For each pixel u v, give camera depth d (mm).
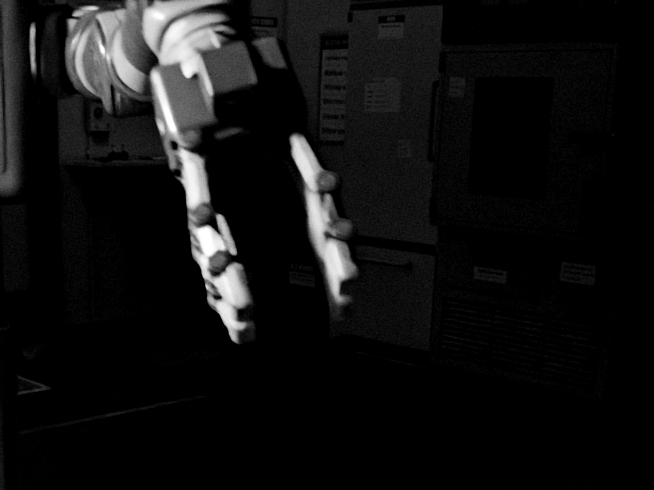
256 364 5413
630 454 4049
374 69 4901
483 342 4587
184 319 6271
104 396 4832
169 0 697
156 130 5811
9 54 1263
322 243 637
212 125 654
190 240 6044
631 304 4122
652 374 4356
